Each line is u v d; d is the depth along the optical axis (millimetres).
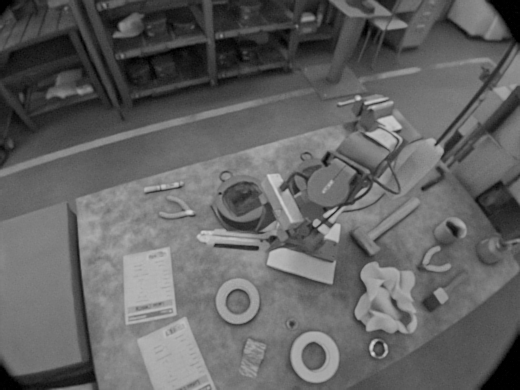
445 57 3141
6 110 2131
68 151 2121
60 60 1841
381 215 924
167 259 817
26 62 1908
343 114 2448
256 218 825
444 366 1385
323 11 2873
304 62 2861
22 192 1902
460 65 3074
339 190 370
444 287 784
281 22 2236
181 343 696
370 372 669
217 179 979
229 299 764
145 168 2055
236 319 715
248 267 815
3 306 676
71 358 627
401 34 2912
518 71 967
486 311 1549
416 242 873
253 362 679
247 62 2555
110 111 2375
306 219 457
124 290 762
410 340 712
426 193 979
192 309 746
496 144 907
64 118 2322
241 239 541
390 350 699
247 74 2491
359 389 1338
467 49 3339
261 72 2530
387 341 712
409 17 2721
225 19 2233
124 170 2039
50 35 1667
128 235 854
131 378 644
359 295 780
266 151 1057
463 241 878
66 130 2244
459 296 778
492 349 1412
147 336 701
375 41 3203
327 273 795
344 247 858
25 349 623
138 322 719
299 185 895
